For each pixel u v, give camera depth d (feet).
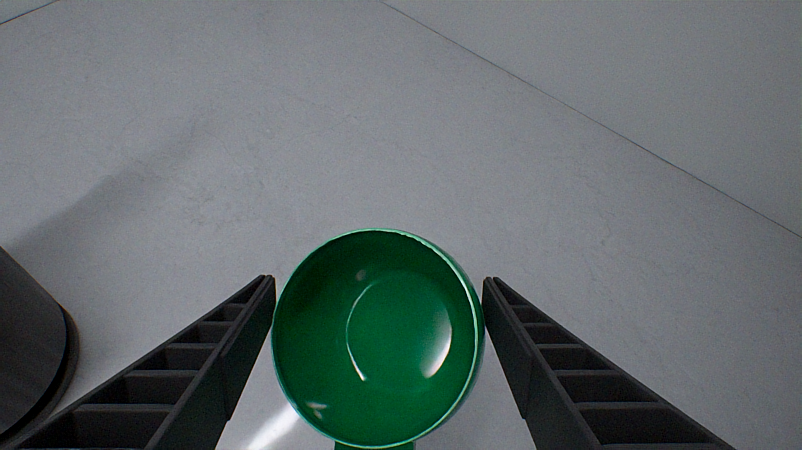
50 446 0.258
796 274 1.751
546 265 1.554
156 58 1.736
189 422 0.285
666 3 1.588
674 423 0.283
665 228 1.752
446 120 1.850
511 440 1.222
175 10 1.905
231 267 1.339
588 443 0.256
